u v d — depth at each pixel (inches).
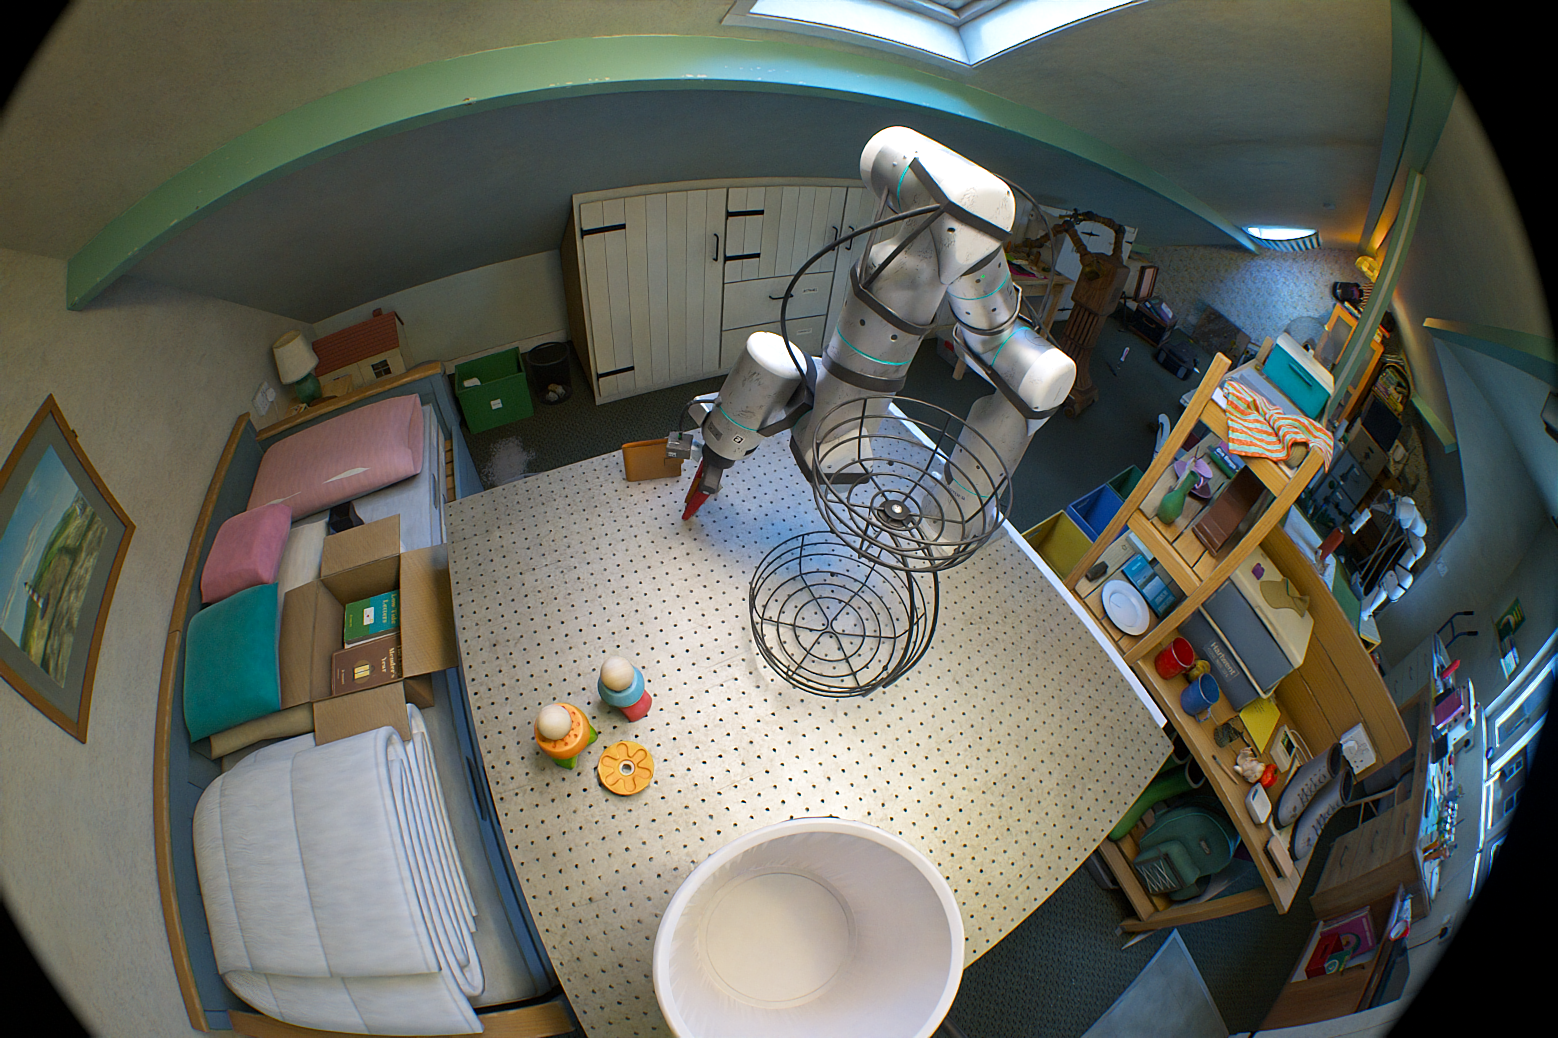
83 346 16.18
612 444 96.80
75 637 13.27
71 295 12.43
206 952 11.54
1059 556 79.33
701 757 26.61
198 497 38.68
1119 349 154.92
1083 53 32.72
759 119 56.94
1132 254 189.16
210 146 17.64
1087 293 97.05
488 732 26.17
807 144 68.99
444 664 34.83
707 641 31.73
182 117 12.08
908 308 19.75
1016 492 94.86
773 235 93.32
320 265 56.86
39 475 10.68
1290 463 21.95
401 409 59.35
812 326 114.97
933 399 114.55
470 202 60.67
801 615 33.40
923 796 25.19
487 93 28.88
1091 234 133.24
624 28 30.45
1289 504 21.26
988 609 34.19
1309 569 28.43
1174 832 36.44
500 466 91.15
